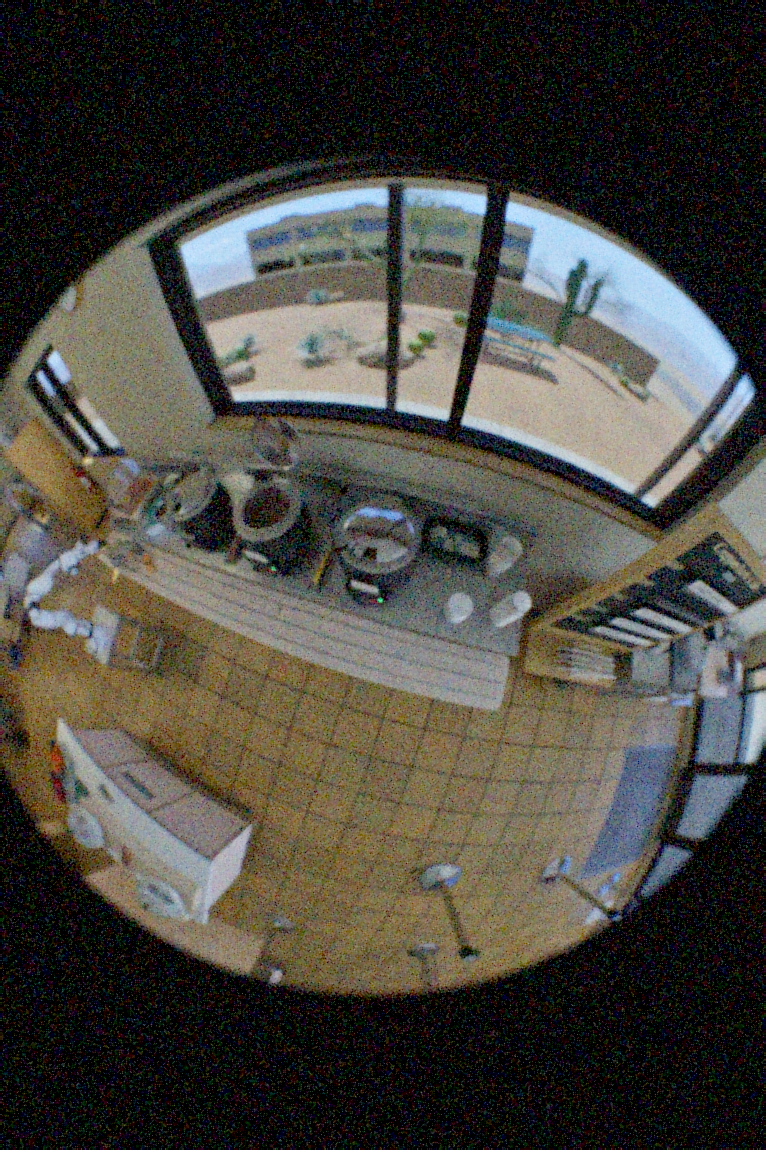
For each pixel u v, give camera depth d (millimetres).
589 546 1080
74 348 435
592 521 936
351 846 1333
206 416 1040
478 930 792
